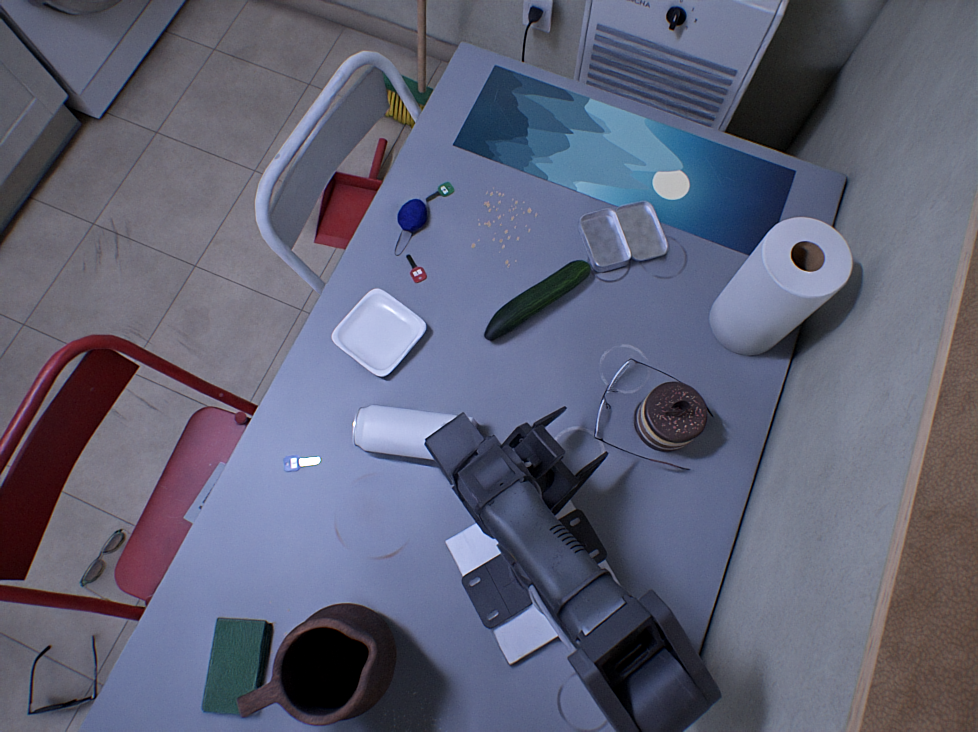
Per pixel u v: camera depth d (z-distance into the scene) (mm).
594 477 966
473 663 891
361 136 1263
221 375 1774
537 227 1090
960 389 516
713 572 927
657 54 1317
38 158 1925
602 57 1379
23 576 1022
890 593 502
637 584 922
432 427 921
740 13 1165
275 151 1986
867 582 571
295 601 914
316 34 2119
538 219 1095
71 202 1932
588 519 948
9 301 1837
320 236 1897
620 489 961
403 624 905
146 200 1935
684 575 925
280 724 868
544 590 585
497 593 892
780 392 1007
